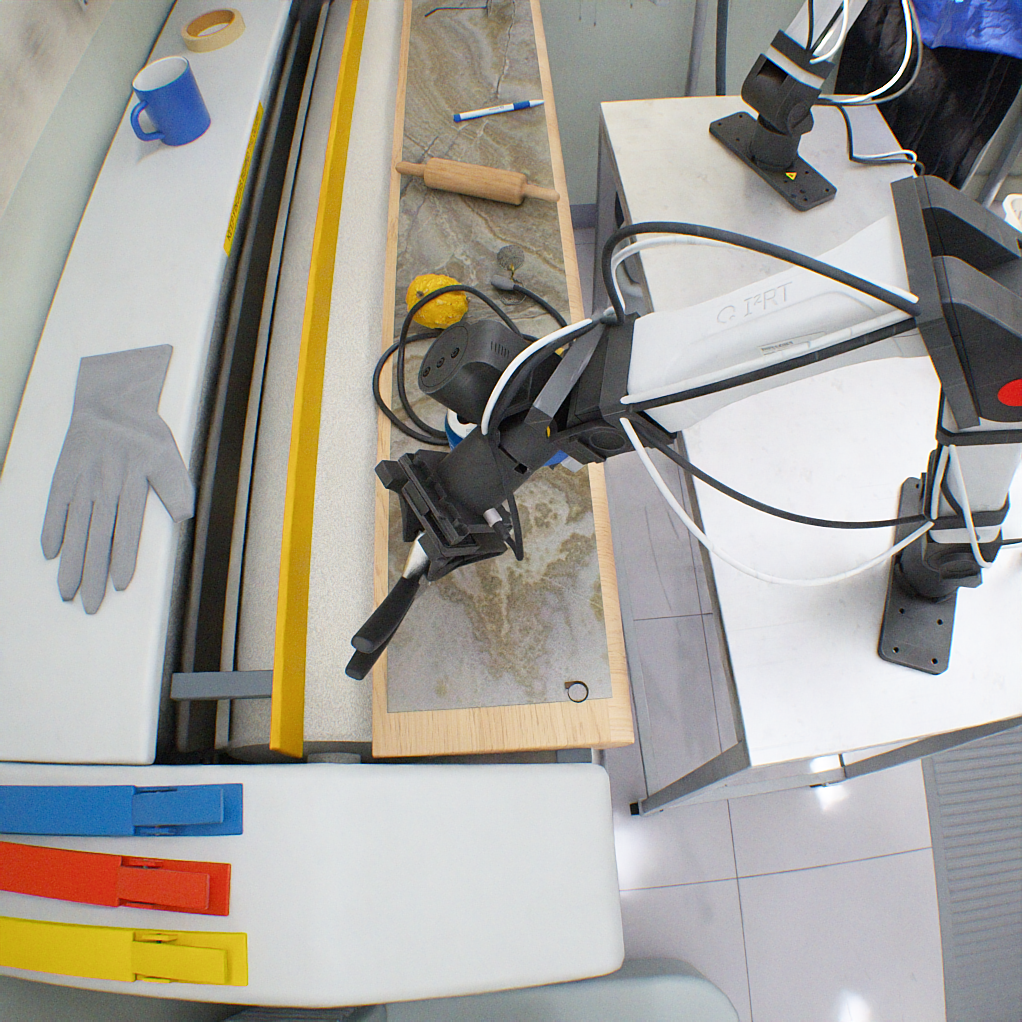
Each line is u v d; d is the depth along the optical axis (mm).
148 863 530
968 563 575
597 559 759
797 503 738
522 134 1043
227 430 844
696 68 1500
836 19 727
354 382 886
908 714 643
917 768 1567
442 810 606
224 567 760
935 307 315
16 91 751
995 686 648
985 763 1553
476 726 696
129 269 827
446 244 952
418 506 553
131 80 1039
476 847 604
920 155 1806
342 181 995
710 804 1566
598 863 641
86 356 773
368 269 967
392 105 1134
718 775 766
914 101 1626
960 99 1617
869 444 764
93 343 781
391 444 826
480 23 1185
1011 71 1535
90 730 597
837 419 778
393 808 590
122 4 986
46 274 842
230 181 882
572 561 759
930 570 638
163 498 679
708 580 741
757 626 687
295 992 506
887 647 661
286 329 935
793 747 638
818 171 946
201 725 696
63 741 593
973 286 324
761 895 1477
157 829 541
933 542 567
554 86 1819
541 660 717
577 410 484
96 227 866
